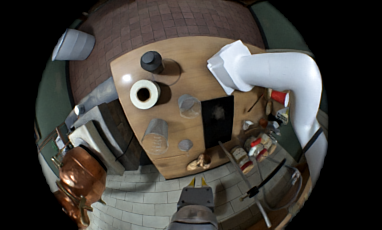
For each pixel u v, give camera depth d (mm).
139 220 194
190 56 202
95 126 216
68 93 537
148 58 112
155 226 176
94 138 188
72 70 445
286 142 328
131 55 173
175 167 398
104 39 487
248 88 188
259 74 103
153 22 568
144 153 512
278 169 57
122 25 463
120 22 412
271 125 350
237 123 331
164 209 270
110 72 790
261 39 660
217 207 236
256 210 129
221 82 240
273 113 357
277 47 433
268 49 688
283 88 66
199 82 241
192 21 619
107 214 157
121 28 490
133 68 194
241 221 120
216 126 305
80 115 315
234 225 118
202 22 629
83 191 66
